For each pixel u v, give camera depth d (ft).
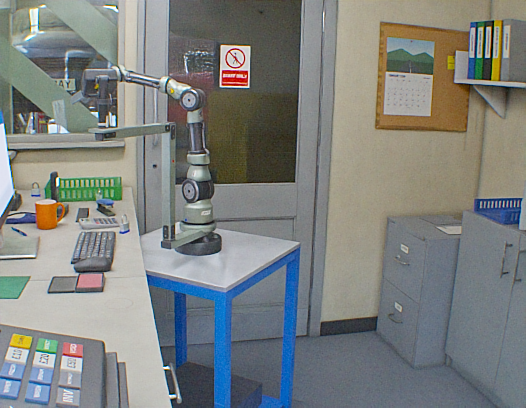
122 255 5.727
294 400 8.505
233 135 9.574
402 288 9.893
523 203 7.583
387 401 8.483
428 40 9.902
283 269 10.326
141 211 9.358
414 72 9.976
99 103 4.798
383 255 10.726
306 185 10.021
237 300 10.246
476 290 8.618
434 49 9.971
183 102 6.235
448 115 10.345
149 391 3.242
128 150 9.121
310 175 9.996
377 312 10.994
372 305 10.927
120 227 6.499
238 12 9.089
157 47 8.857
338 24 9.478
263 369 9.442
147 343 3.851
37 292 4.645
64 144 8.625
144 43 8.786
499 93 9.843
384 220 10.558
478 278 8.565
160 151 9.260
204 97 6.308
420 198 10.644
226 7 9.042
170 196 5.811
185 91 6.203
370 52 9.734
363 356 9.962
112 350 3.721
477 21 10.102
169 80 6.314
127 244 6.105
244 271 5.979
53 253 5.695
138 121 9.008
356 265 10.630
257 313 10.359
